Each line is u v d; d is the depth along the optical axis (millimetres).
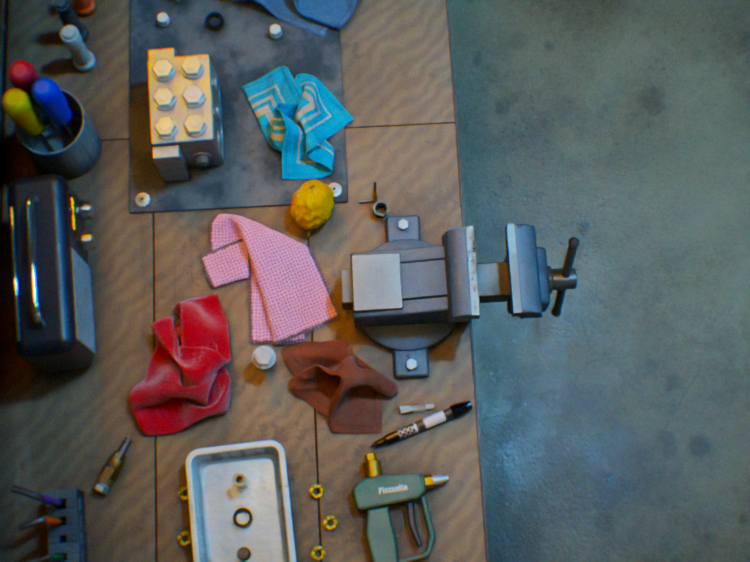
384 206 1886
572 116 2897
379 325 1822
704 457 2698
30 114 1710
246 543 1770
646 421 2718
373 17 1978
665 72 2924
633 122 2893
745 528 2660
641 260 2810
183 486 1787
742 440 2707
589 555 2647
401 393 1827
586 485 2684
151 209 1894
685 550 2649
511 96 2909
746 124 2891
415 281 1768
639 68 2927
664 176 2860
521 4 2968
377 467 1772
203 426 1815
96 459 1803
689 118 2895
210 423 1816
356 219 1894
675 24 2955
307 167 1904
